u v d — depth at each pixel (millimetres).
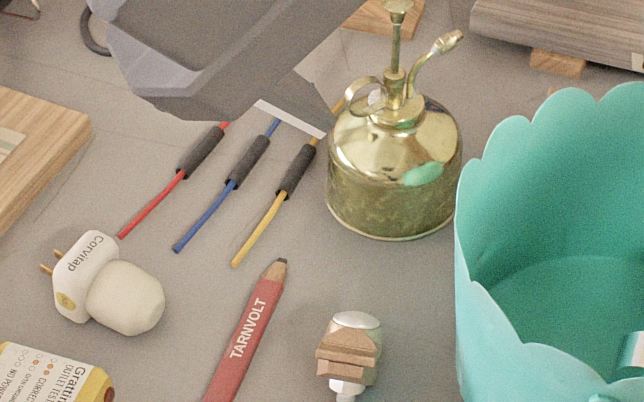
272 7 333
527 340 671
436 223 732
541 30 823
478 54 853
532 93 823
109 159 783
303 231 736
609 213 694
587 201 689
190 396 653
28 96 800
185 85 341
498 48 857
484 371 587
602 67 841
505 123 617
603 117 651
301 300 699
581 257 716
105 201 757
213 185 765
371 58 851
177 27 322
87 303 666
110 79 839
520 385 559
